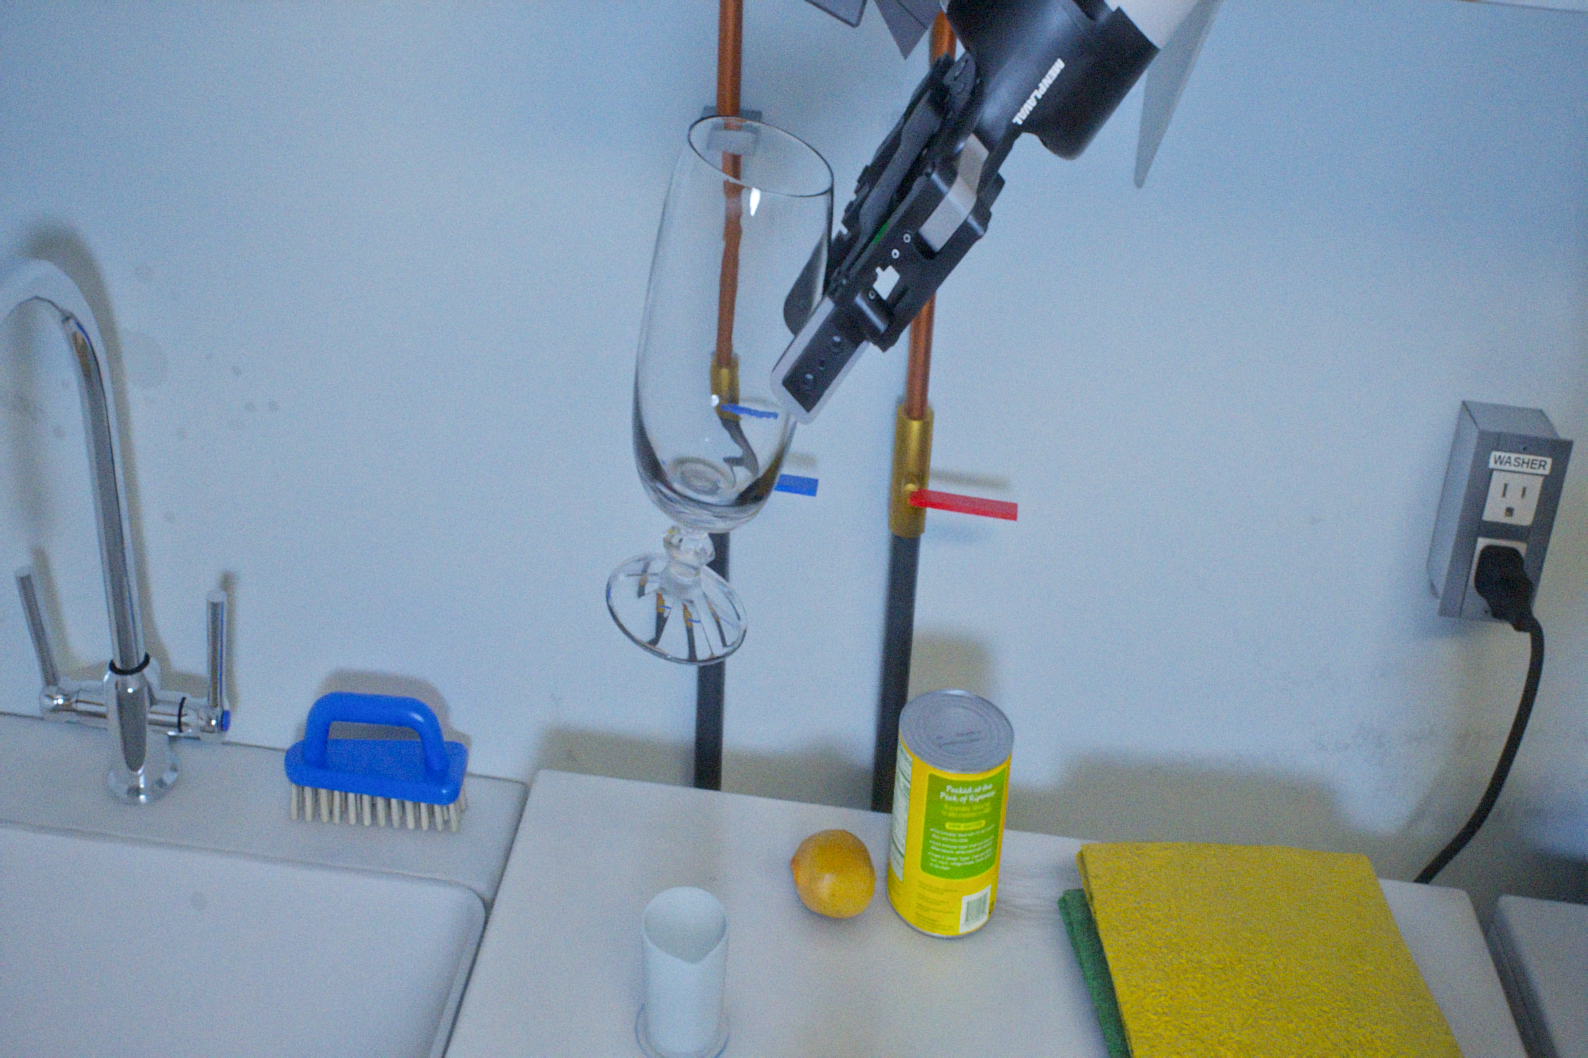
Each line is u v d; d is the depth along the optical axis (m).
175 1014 1.228
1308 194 1.051
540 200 1.099
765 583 1.192
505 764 1.272
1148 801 1.232
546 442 1.166
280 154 1.103
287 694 1.266
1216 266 1.074
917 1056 0.959
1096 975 0.985
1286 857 1.038
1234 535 1.145
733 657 1.218
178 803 1.220
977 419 1.130
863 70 1.047
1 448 1.208
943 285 1.096
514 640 1.230
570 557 1.199
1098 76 0.558
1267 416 1.110
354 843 1.199
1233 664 1.183
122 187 1.123
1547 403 1.089
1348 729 1.194
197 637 1.254
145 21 1.078
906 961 1.019
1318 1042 0.914
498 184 1.097
